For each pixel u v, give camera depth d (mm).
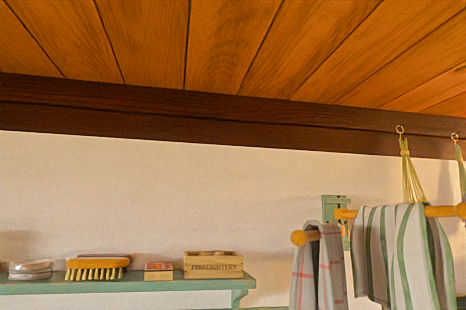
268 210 821
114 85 824
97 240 720
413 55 666
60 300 680
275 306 771
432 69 726
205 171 809
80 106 796
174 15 548
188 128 836
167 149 801
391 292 552
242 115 879
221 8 527
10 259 677
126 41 632
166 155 797
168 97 846
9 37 627
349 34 603
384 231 596
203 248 765
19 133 736
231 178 819
